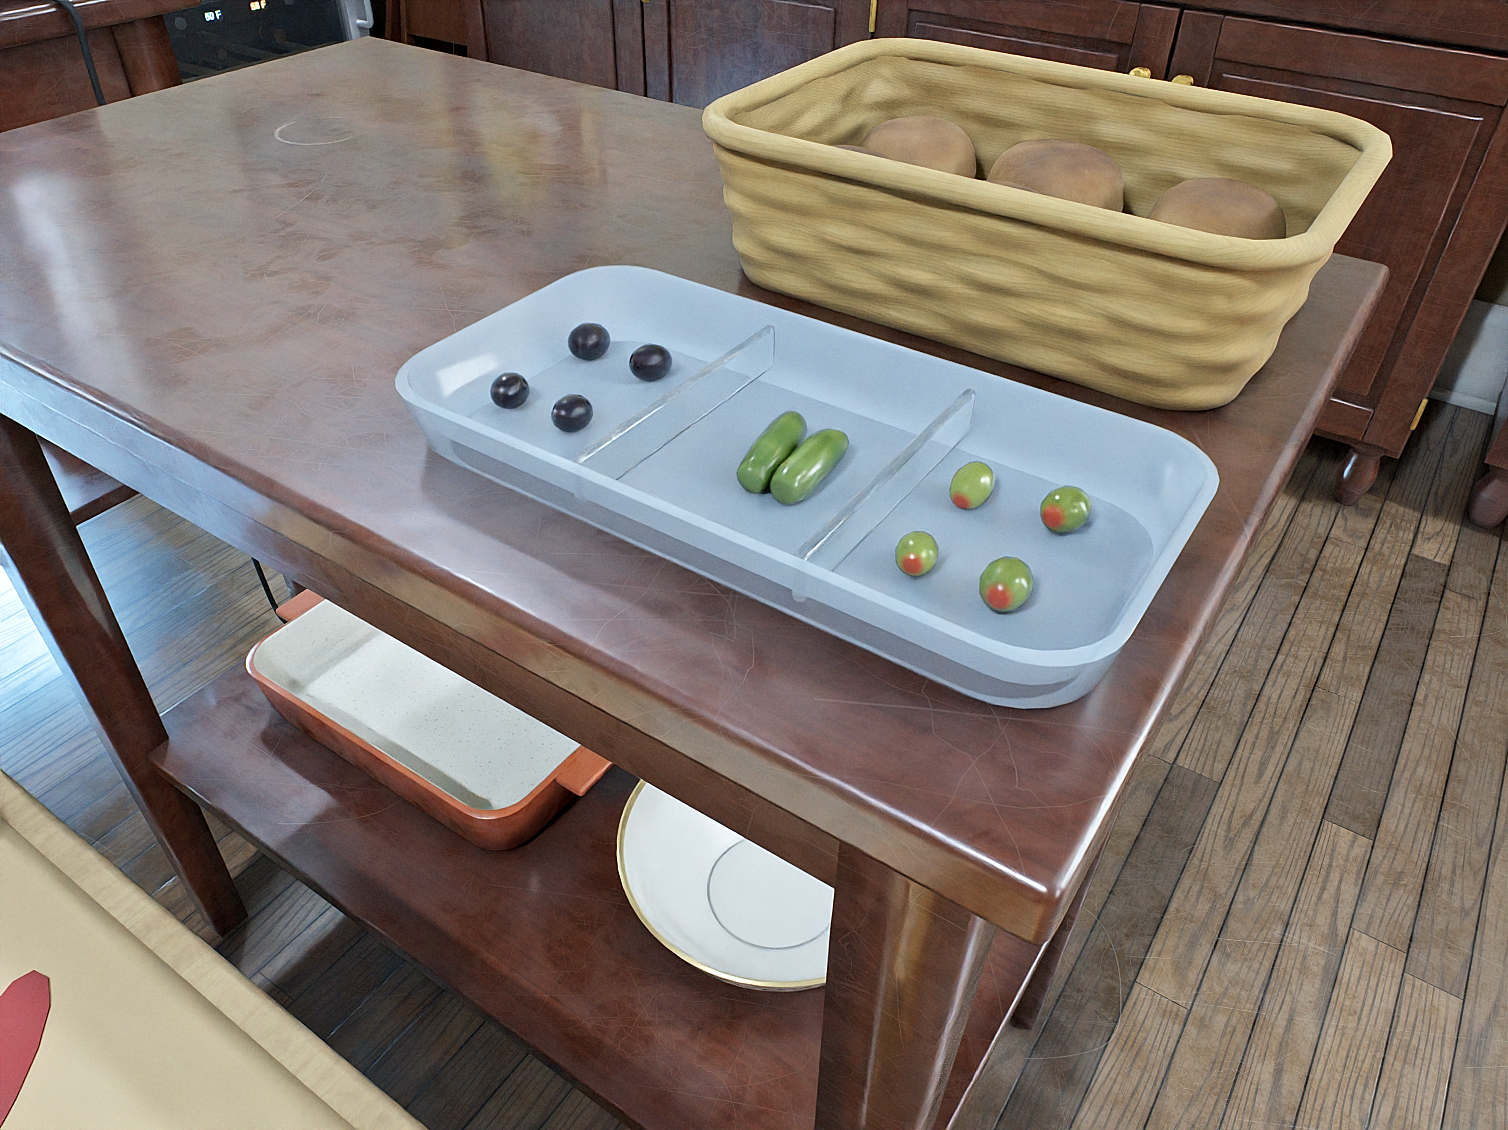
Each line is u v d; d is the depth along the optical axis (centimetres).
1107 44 157.0
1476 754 135.4
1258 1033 107.0
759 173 52.2
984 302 49.6
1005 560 36.0
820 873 41.8
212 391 48.4
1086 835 30.3
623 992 79.9
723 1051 76.5
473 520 41.2
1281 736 137.4
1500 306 191.5
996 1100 101.7
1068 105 60.6
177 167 70.4
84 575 85.4
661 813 87.0
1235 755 134.9
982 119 63.7
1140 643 36.3
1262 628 153.2
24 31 96.2
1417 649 150.2
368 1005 108.3
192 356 50.9
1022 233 46.0
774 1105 73.6
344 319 53.9
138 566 161.2
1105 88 59.2
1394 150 143.3
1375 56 138.9
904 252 50.4
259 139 74.8
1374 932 115.8
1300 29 142.0
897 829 30.9
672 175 70.0
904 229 49.3
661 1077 75.0
